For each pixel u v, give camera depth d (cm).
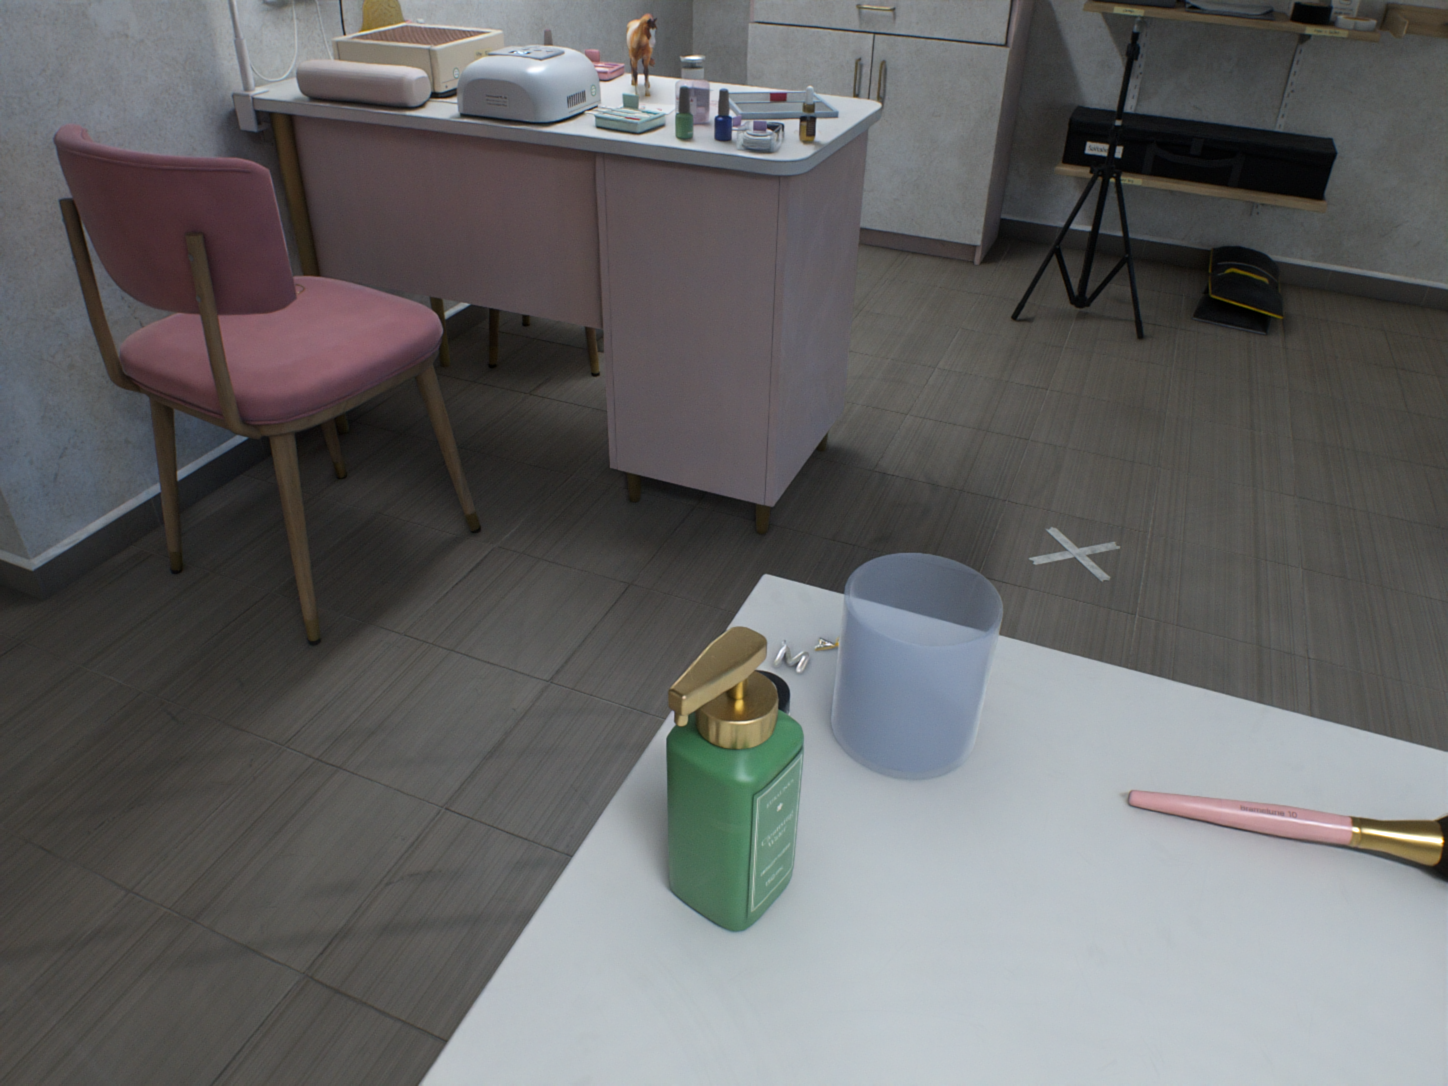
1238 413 263.4
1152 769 58.4
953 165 332.8
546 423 249.4
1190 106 329.7
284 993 126.5
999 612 193.2
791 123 185.5
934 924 49.8
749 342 187.3
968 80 317.7
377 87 187.3
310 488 223.0
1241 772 58.3
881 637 67.5
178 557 195.2
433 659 178.7
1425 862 51.7
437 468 231.1
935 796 56.5
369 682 173.5
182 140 193.7
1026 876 52.2
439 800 153.0
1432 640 189.0
